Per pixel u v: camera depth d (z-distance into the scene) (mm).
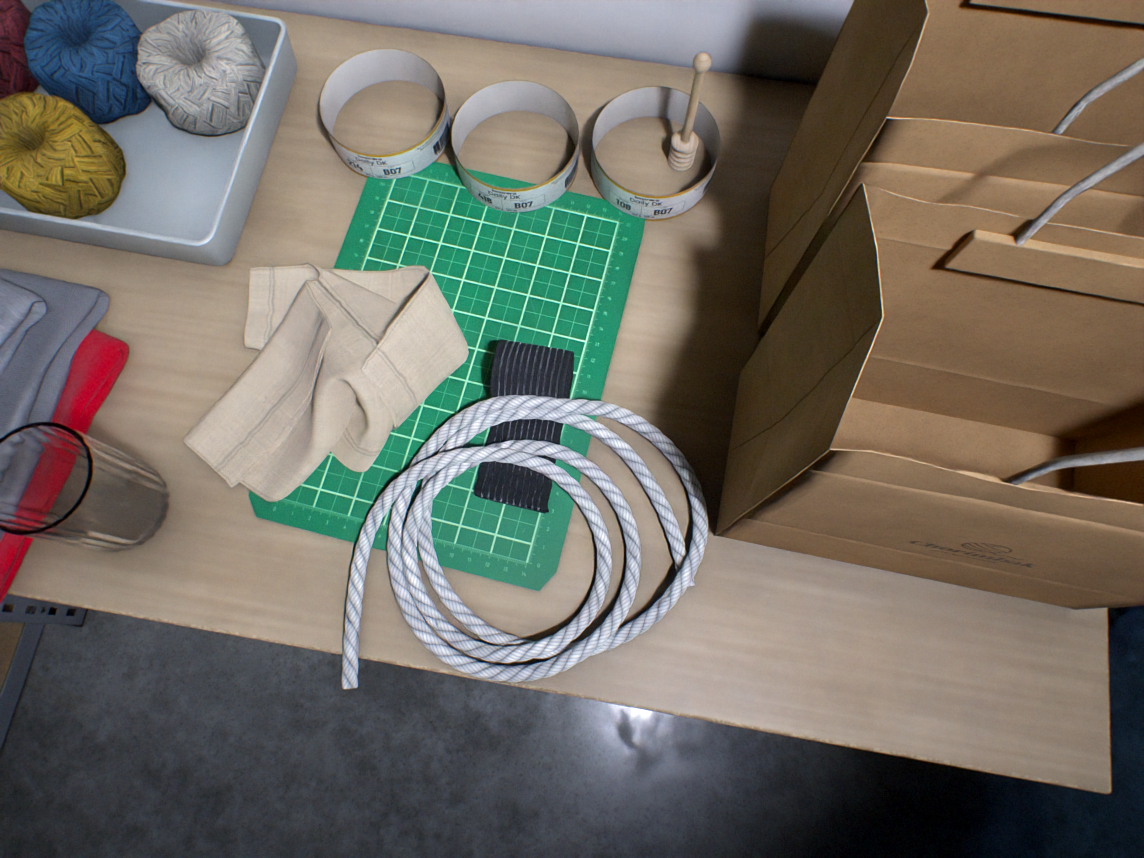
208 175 597
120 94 586
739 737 1270
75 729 1277
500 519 524
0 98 602
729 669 499
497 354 512
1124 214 371
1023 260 341
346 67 596
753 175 600
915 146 350
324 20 643
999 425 539
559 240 582
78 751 1268
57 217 541
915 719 490
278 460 530
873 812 1238
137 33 577
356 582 505
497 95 597
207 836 1232
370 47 635
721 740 1269
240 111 586
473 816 1239
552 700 1287
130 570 518
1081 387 459
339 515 525
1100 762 483
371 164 580
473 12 618
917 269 375
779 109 617
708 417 546
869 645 503
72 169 542
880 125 338
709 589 513
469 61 631
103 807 1244
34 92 619
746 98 620
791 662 500
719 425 544
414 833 1232
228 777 1256
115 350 543
